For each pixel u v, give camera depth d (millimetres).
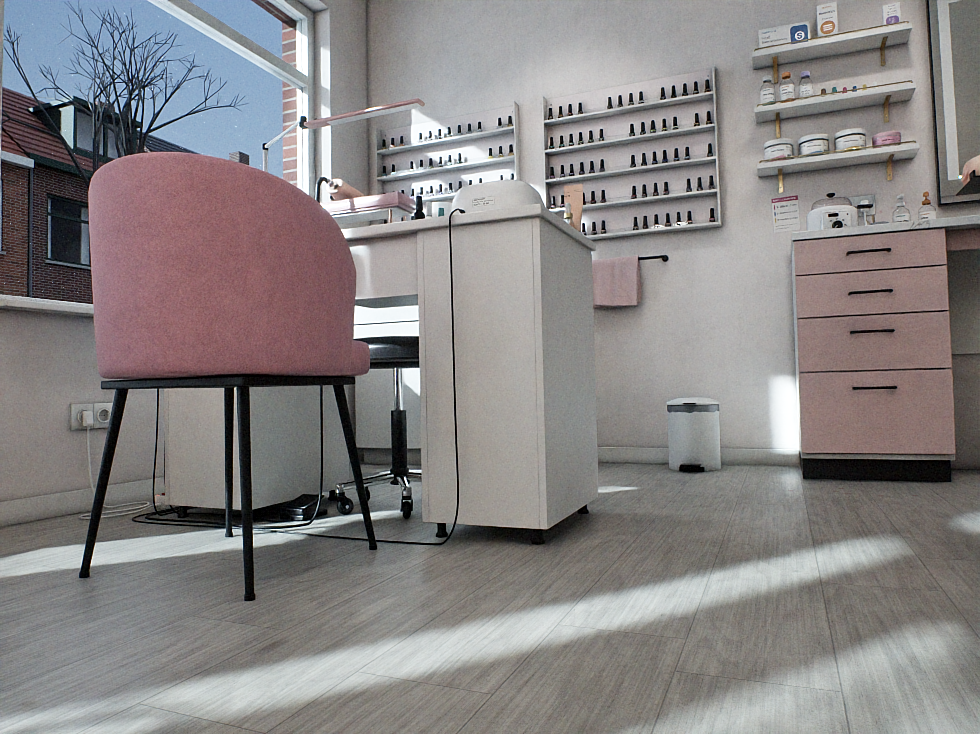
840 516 1813
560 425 1675
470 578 1317
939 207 2718
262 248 1258
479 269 1637
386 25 3747
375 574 1360
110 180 1273
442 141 3537
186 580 1340
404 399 3250
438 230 1682
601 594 1197
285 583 1308
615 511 1974
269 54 3185
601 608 1122
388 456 3344
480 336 1632
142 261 1242
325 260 1344
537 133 3391
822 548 1477
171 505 2191
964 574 1248
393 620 1087
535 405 1575
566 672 874
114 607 1175
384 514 2010
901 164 2773
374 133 3760
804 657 898
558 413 1664
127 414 2319
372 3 3786
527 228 1592
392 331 3284
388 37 3740
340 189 1840
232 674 888
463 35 3562
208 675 885
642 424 3160
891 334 2361
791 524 1731
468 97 3543
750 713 751
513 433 1594
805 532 1636
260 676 880
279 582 1316
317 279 1327
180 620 1103
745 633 992
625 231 3149
